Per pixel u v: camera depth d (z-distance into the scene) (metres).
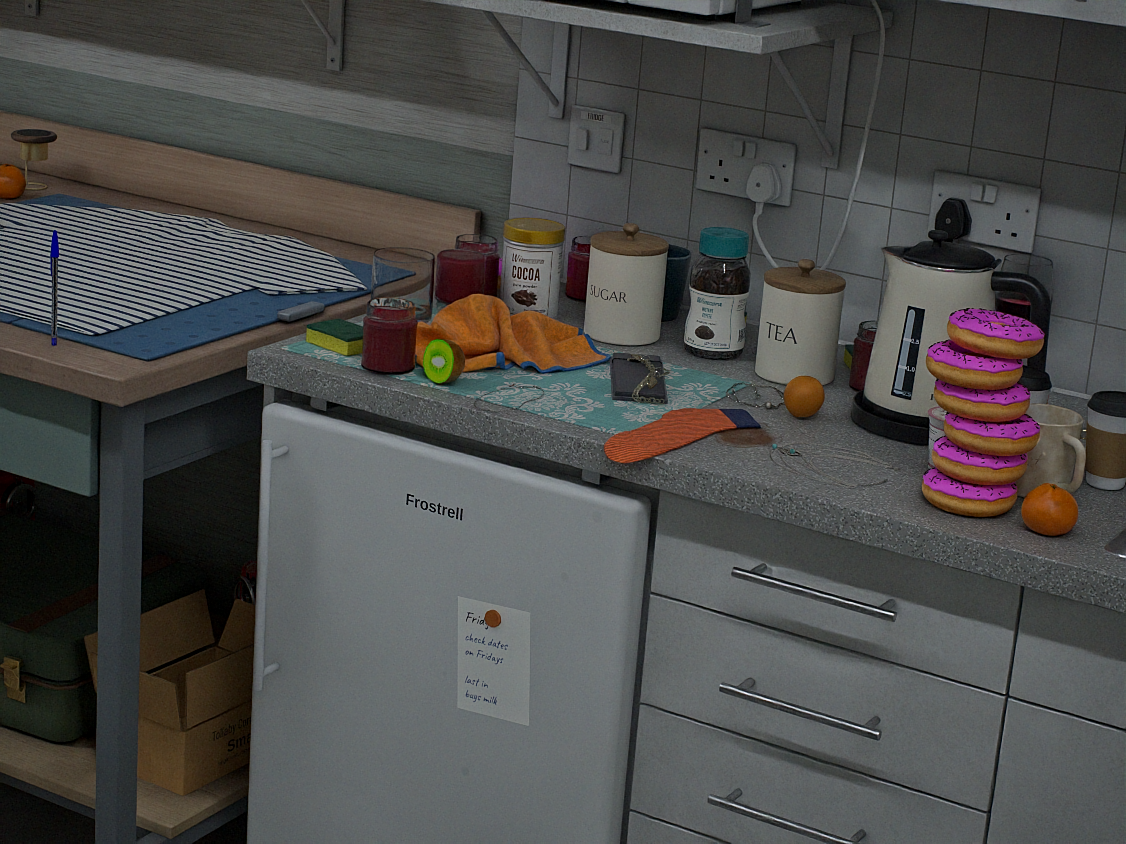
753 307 3.195
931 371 2.469
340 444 2.840
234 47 3.575
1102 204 2.902
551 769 2.784
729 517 2.625
